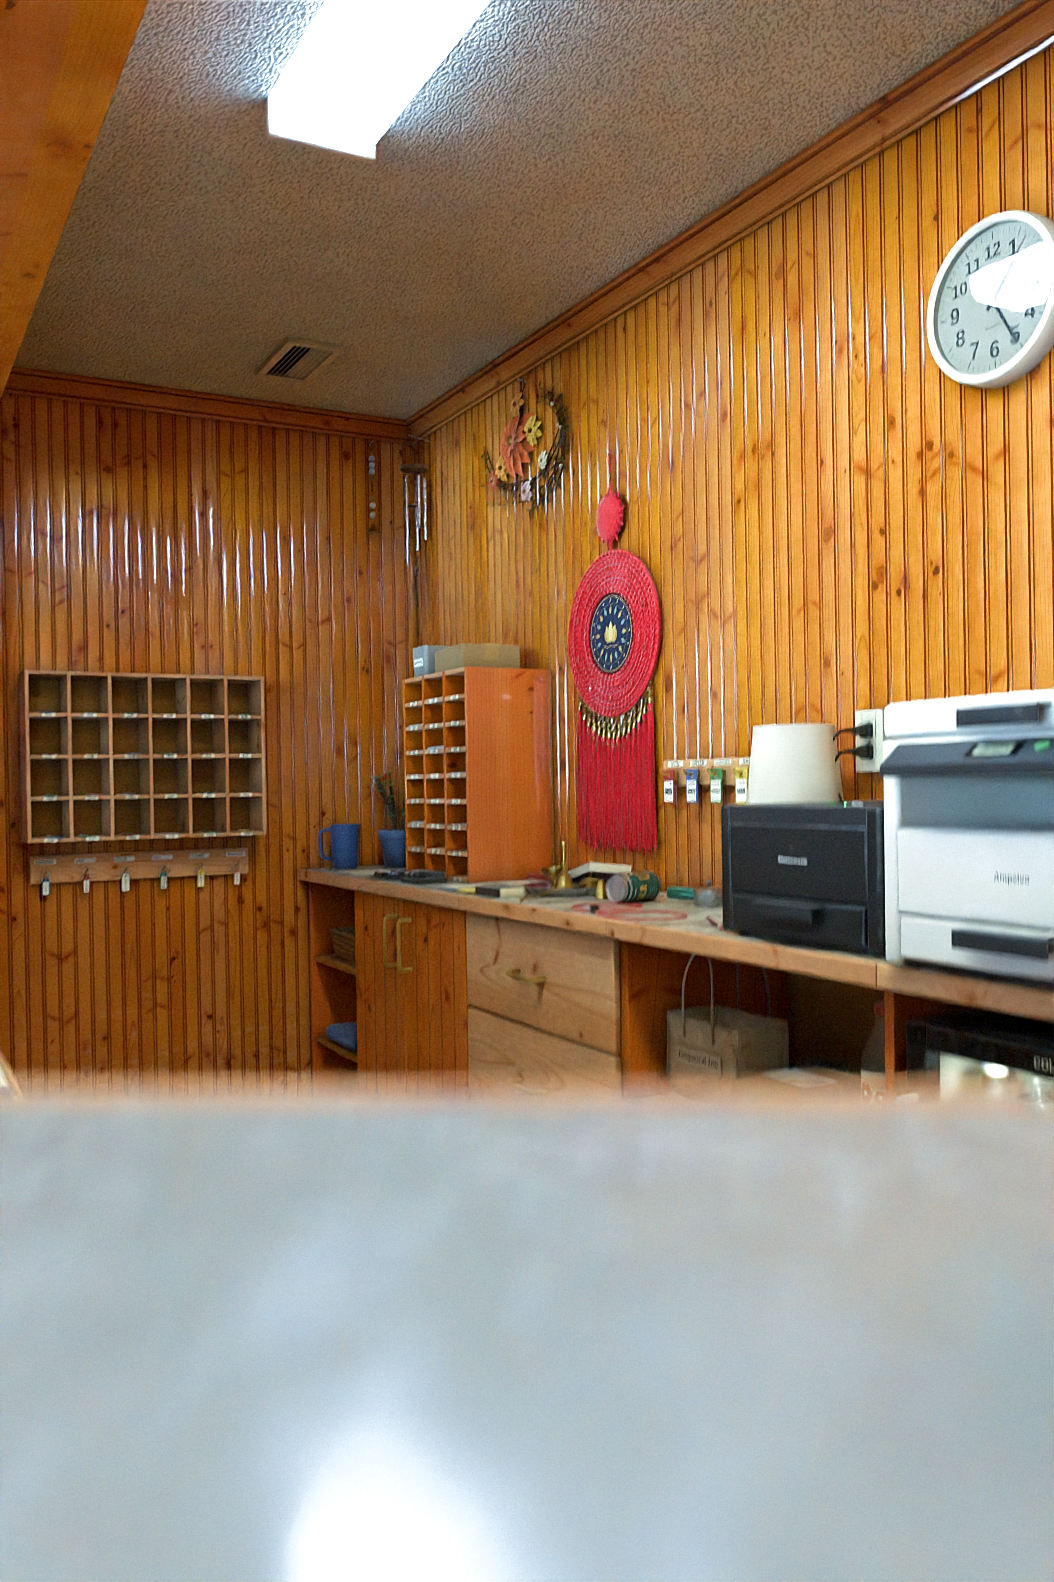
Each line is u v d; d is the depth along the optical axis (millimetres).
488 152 2368
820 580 2428
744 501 2628
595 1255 217
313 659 3983
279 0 1898
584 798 3197
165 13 1925
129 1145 290
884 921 1761
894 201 2237
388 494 4110
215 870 3810
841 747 2384
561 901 2711
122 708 3689
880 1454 152
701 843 2785
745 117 2257
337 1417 163
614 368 3062
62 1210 245
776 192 2486
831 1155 273
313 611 3984
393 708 4117
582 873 2931
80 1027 3636
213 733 3811
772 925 1961
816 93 2181
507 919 2722
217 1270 213
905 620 2236
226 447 3848
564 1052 2511
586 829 3201
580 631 3188
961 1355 177
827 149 2338
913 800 1672
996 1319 189
